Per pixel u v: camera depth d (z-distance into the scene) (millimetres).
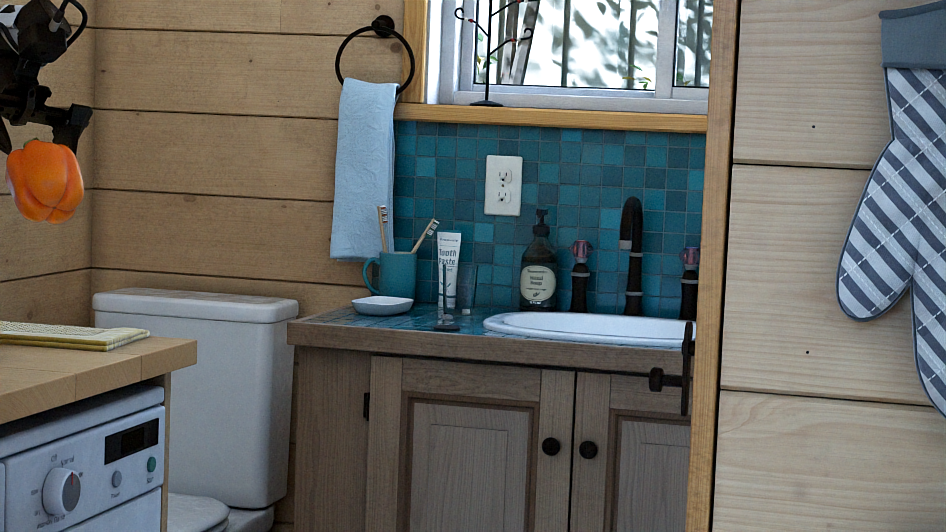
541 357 2972
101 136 3669
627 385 2952
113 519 2118
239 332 3422
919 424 1276
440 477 3053
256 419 3432
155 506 2231
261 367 3421
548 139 3413
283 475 3545
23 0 3363
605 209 3395
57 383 1908
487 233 3460
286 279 3587
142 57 3630
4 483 1855
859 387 1284
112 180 3671
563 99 3494
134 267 3674
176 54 3610
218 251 3621
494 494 3030
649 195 3371
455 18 3538
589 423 2974
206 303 3434
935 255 1229
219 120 3598
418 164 3485
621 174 3381
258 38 3561
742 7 1284
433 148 3475
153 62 3625
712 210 1298
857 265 1241
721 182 1294
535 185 3427
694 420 1314
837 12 1267
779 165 1306
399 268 3397
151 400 2194
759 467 1309
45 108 2140
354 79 3458
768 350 1299
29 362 2012
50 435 1948
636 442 2961
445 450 3047
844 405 1289
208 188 3616
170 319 3458
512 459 3021
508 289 3458
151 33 3621
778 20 1278
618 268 3399
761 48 1283
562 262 3425
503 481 3024
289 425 3555
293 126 3557
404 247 3507
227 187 3605
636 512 2970
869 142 1269
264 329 3413
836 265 1282
